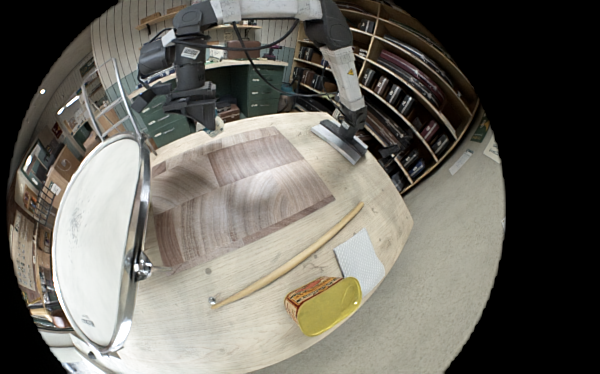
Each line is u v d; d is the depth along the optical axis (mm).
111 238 78
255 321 180
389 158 956
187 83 149
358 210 262
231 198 269
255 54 801
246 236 240
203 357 135
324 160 334
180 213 250
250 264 222
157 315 162
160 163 304
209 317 177
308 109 1661
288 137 363
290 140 358
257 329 173
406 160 690
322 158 337
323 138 372
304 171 308
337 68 148
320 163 328
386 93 529
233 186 281
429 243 172
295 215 261
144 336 130
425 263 142
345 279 138
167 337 144
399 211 287
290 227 253
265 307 192
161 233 231
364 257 225
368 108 889
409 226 266
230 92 1462
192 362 124
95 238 74
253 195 274
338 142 358
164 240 226
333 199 282
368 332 135
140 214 94
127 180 104
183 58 101
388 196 306
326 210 271
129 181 104
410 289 135
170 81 650
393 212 283
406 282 167
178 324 162
